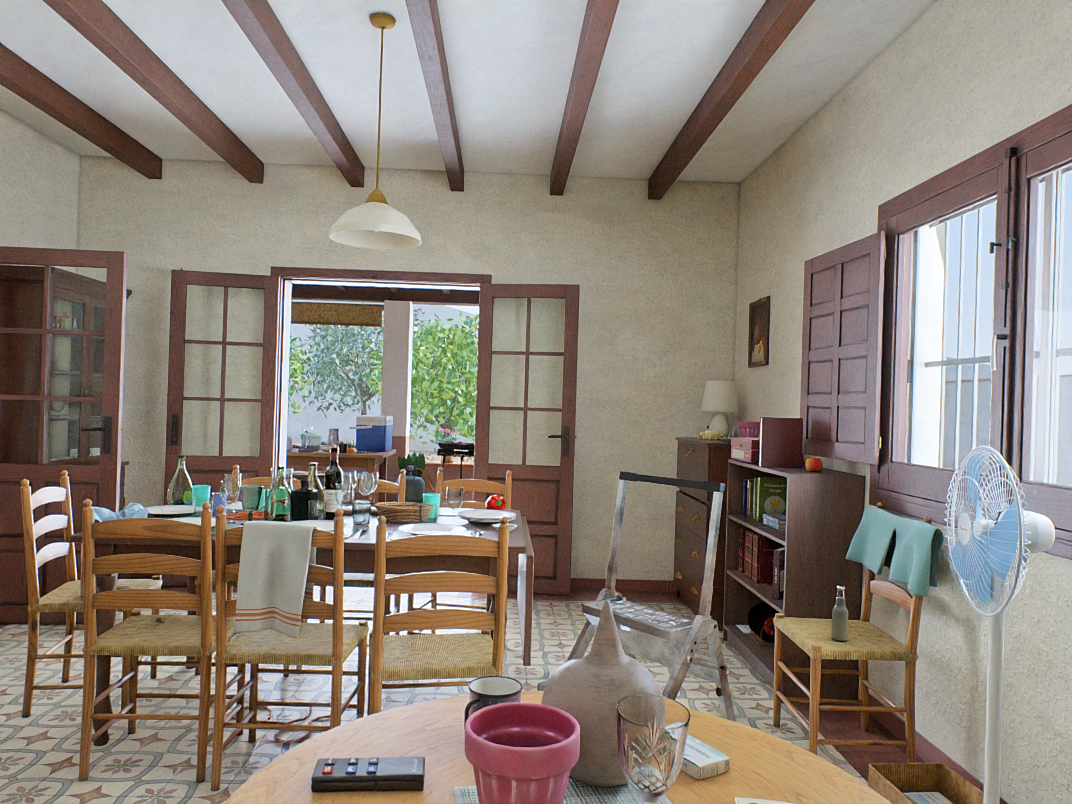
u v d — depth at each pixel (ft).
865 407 10.658
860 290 10.854
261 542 7.939
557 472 16.808
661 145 15.194
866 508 10.379
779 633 10.144
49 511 13.570
